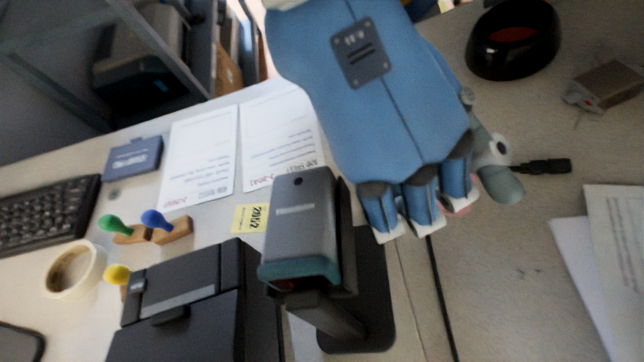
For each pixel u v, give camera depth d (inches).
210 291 16.32
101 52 58.65
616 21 21.98
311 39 10.35
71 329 23.68
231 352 14.15
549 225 17.50
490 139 12.70
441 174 12.60
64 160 32.76
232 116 28.88
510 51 20.53
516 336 16.02
